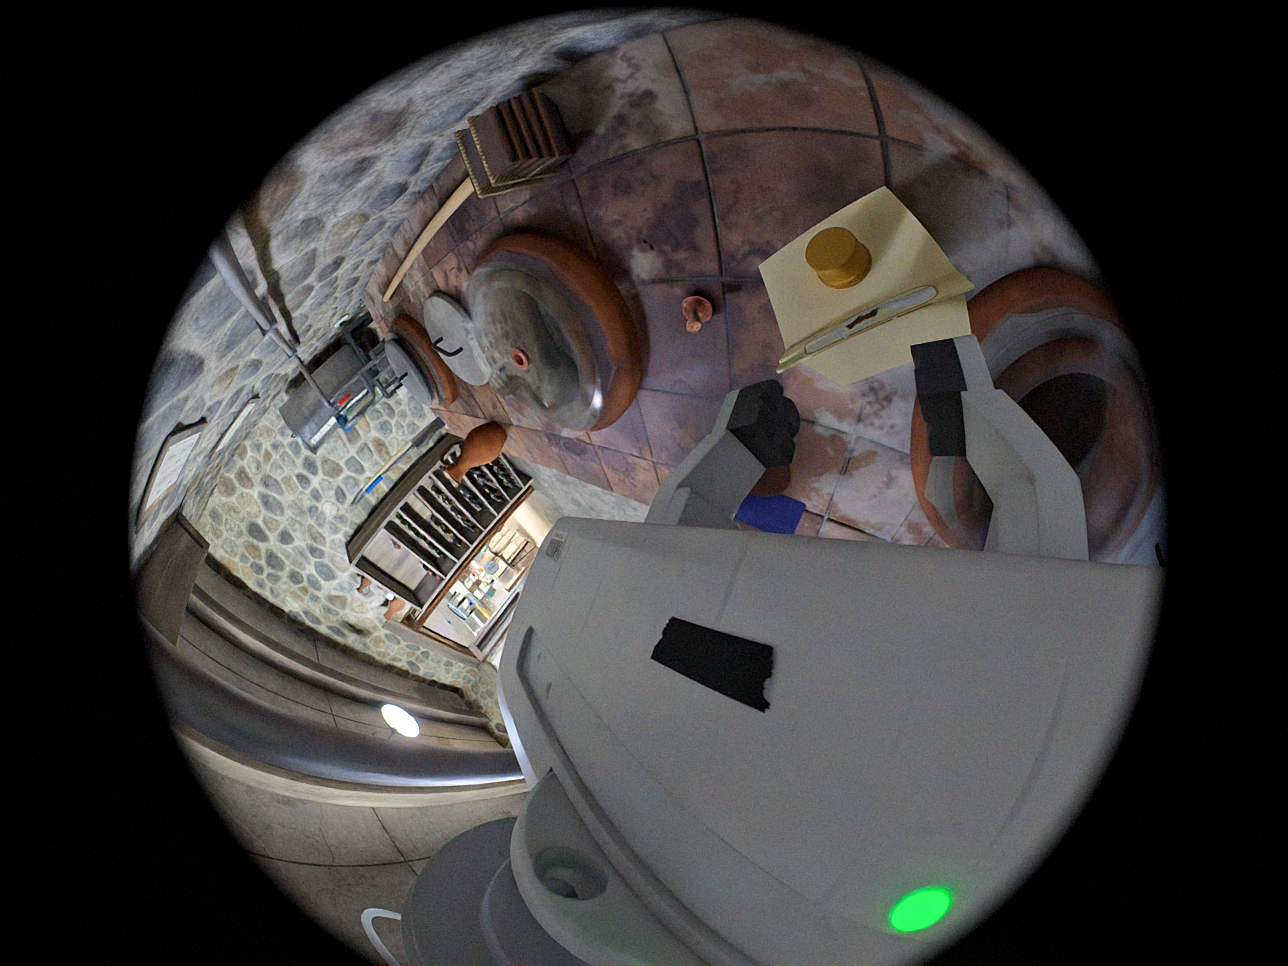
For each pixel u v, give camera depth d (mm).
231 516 815
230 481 765
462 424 1174
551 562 97
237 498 853
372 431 1816
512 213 289
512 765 164
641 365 450
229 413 339
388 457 2011
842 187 124
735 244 233
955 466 215
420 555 2391
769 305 273
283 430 1116
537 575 103
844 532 471
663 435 556
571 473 922
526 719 66
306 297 314
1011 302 80
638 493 784
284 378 785
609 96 101
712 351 364
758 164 143
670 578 50
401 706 1984
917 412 231
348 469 1724
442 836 1011
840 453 368
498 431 930
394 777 79
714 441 73
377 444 1887
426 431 1243
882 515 392
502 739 2958
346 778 56
